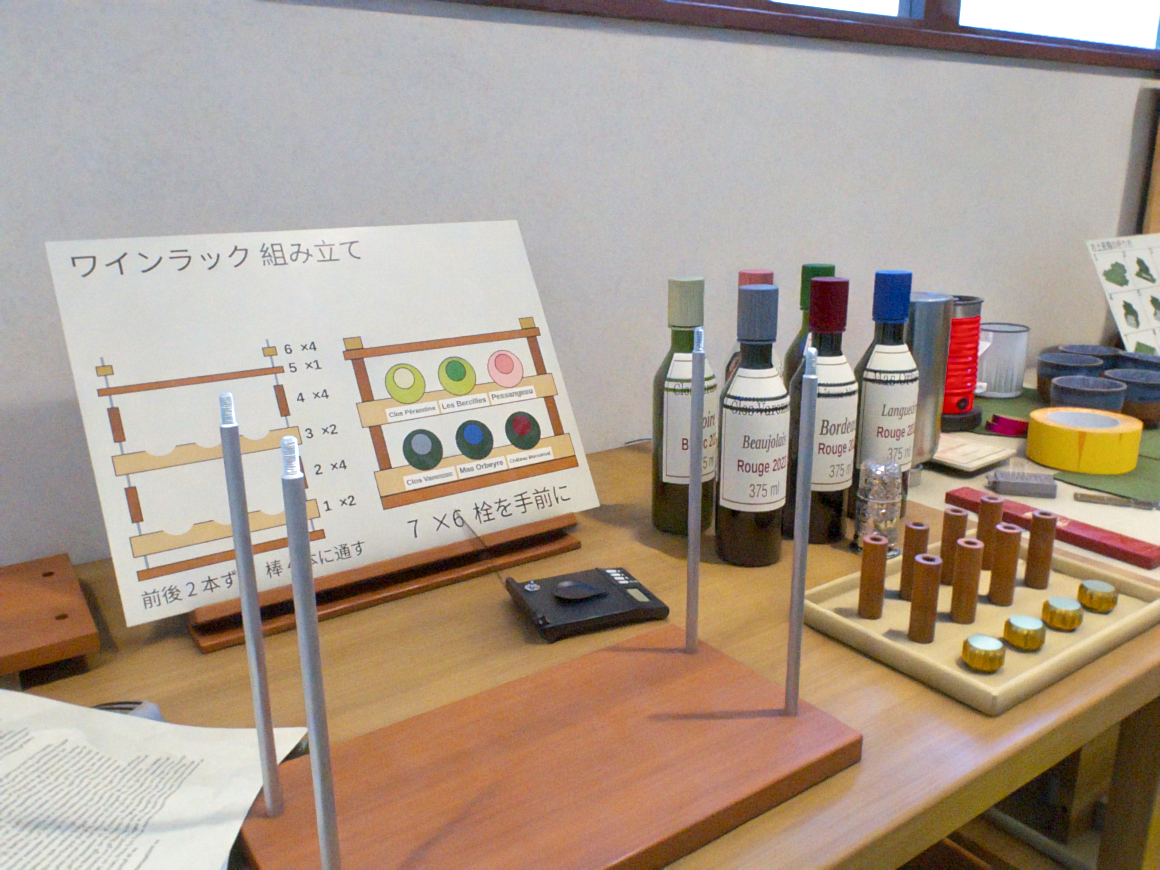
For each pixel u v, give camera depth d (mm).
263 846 448
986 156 1464
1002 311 1585
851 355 1383
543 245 1037
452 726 543
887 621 689
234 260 770
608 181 1068
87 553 836
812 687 612
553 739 529
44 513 808
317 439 764
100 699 610
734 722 543
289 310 782
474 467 829
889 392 855
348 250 824
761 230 1222
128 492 683
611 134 1056
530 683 588
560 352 1082
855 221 1323
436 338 845
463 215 973
